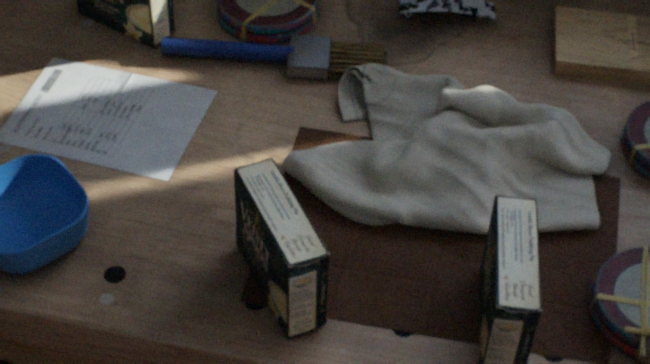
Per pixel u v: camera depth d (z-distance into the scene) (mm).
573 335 879
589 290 911
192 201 981
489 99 1011
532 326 800
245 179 873
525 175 992
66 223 953
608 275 893
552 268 928
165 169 1008
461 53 1124
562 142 998
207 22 1158
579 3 1187
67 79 1094
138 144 1030
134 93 1079
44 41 1138
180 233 955
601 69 1089
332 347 873
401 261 934
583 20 1136
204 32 1146
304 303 851
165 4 1107
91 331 891
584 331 882
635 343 853
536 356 866
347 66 1091
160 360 897
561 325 886
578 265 930
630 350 860
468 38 1141
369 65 1070
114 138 1036
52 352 1035
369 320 891
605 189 992
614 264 901
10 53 1125
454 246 945
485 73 1103
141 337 881
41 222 956
